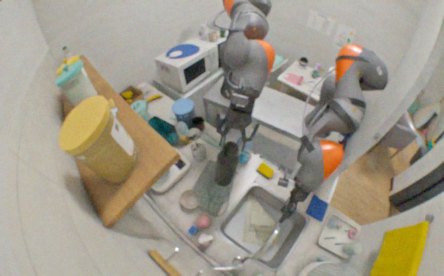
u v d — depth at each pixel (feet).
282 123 3.591
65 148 0.476
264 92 4.195
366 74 1.244
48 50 1.431
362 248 1.694
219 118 1.598
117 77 3.556
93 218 0.635
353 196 4.991
